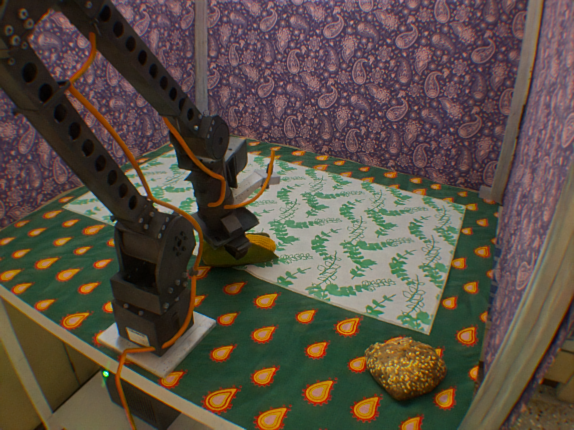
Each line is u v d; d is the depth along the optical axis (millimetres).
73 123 400
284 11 1187
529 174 697
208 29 1315
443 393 568
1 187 846
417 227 971
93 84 1020
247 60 1309
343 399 560
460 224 993
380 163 1264
